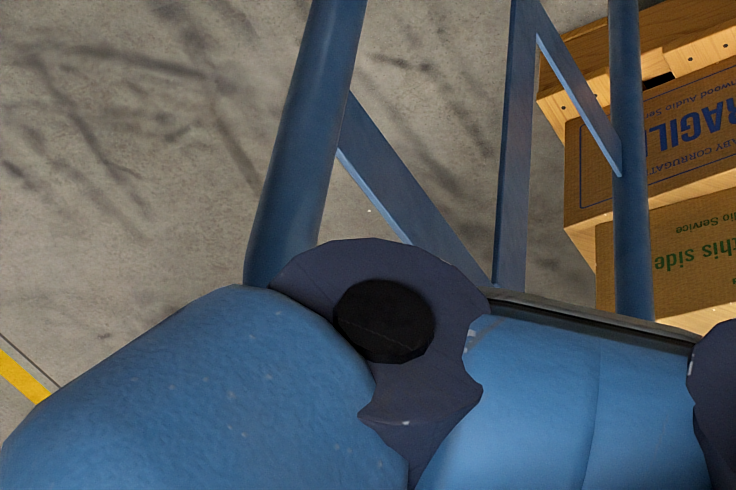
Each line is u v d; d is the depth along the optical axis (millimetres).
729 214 1286
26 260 1981
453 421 59
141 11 1621
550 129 1675
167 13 1618
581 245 1394
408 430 58
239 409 55
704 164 1323
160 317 2039
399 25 1588
